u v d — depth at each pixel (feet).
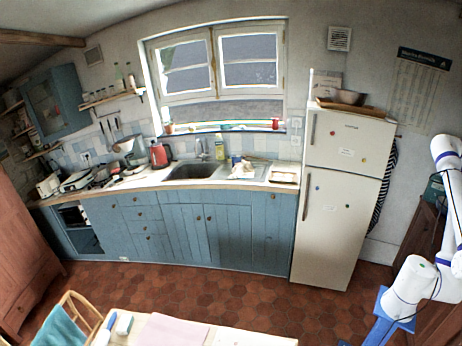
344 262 5.985
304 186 4.680
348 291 6.987
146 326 3.534
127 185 5.772
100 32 3.332
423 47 2.427
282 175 5.094
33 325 7.447
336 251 5.797
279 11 2.751
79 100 4.789
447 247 2.714
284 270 6.964
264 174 5.254
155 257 7.849
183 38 3.693
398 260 6.757
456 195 2.007
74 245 8.328
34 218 7.266
